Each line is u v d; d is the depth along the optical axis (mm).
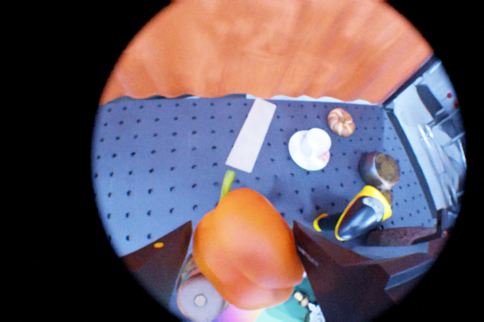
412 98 2439
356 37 408
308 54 443
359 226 275
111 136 374
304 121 565
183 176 390
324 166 511
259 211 105
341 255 75
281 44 391
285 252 97
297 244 109
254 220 100
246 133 481
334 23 365
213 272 89
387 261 51
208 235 99
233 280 87
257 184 432
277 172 461
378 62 497
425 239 129
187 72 417
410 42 442
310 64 472
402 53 488
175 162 398
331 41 422
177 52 361
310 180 478
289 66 476
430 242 105
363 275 56
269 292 89
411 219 520
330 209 457
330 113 586
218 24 319
